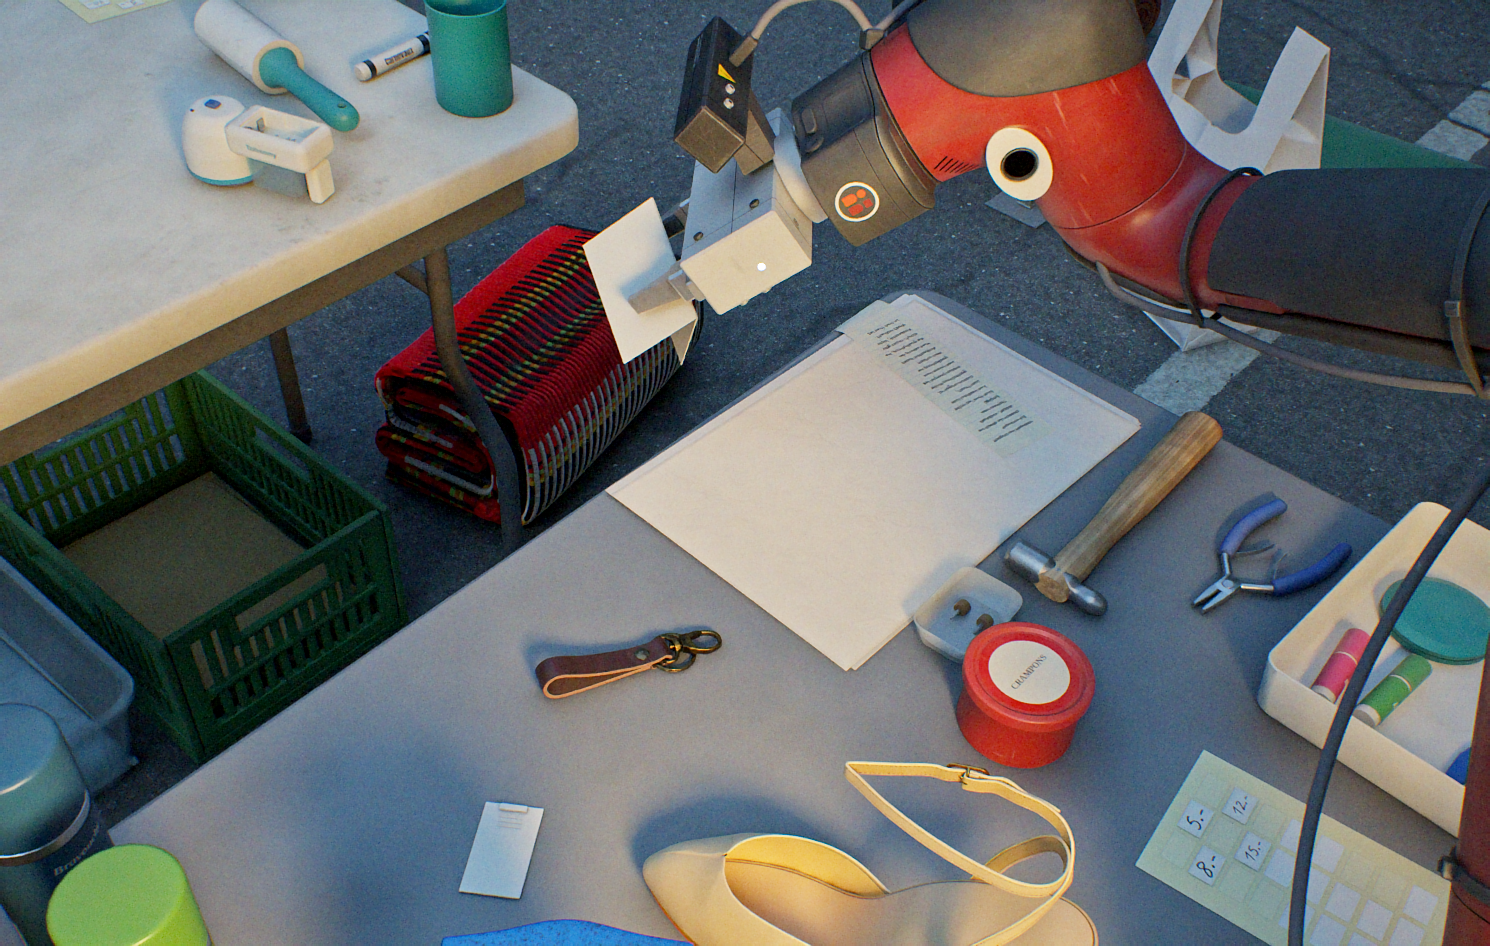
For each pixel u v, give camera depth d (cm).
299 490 185.2
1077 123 75.6
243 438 189.1
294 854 80.6
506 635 92.3
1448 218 64.5
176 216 122.7
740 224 78.2
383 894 79.1
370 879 79.7
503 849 81.1
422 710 87.8
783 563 97.5
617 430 205.1
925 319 117.8
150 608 179.9
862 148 75.0
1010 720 83.6
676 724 88.0
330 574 169.4
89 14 145.5
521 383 190.4
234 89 137.6
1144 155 77.7
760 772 85.8
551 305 201.2
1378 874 83.4
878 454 105.8
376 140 132.9
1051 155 77.1
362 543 180.1
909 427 108.1
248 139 121.4
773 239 78.0
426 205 129.2
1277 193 73.4
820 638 93.0
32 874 66.2
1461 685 93.3
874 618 94.4
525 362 193.8
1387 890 82.7
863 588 96.3
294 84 132.7
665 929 78.4
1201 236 76.9
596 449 200.4
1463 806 47.8
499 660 90.8
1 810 62.7
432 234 137.4
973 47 73.8
